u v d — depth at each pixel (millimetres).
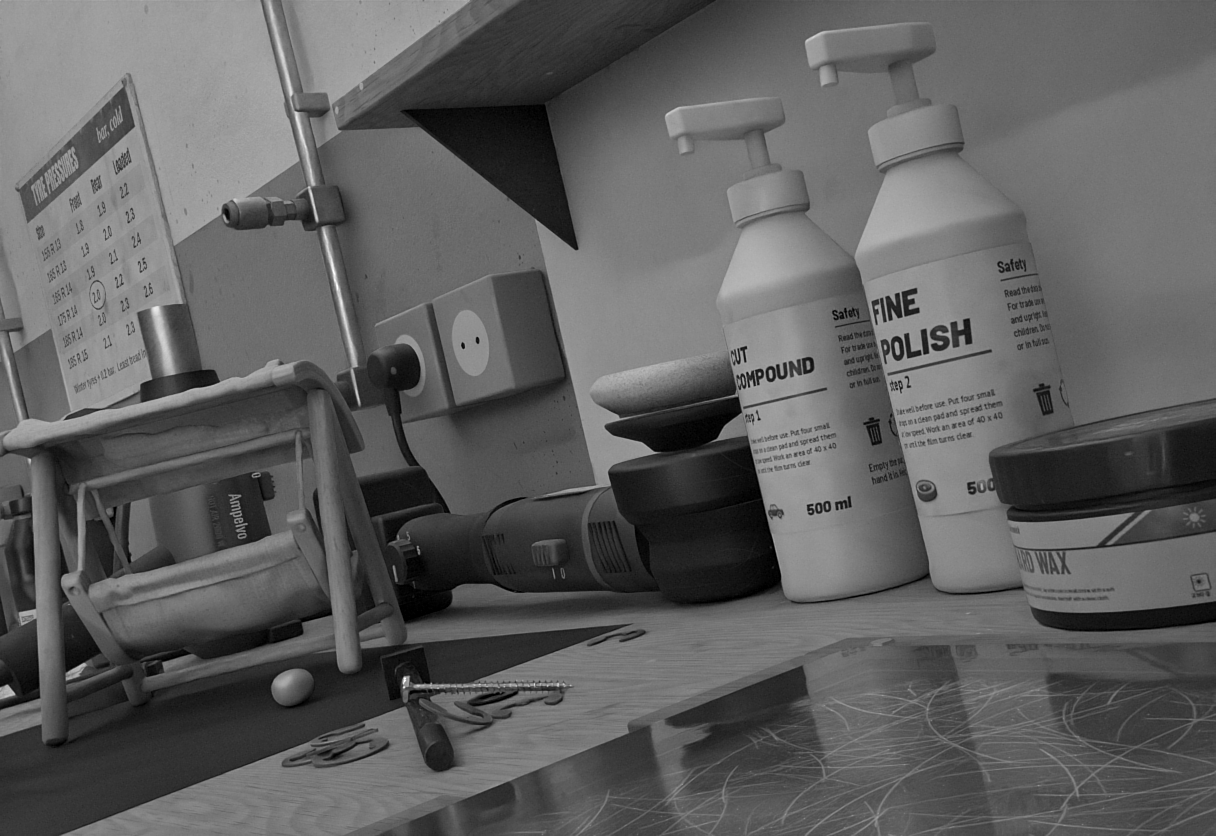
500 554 806
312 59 1265
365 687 671
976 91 696
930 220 535
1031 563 447
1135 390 656
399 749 493
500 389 1029
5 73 1892
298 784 475
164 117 1534
